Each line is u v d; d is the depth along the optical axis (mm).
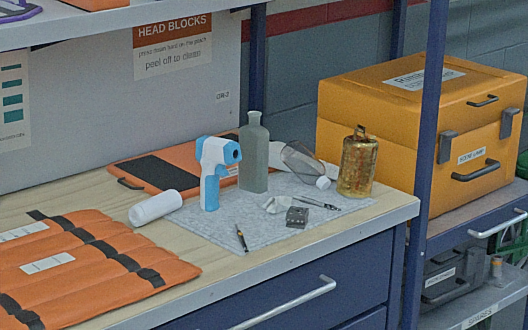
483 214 2630
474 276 2851
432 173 2410
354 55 3036
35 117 2307
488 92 2632
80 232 2090
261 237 2142
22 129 2292
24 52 2238
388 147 2548
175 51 2530
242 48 2715
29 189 2345
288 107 2905
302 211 2188
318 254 2165
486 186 2762
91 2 2025
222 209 2265
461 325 2716
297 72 2888
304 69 2904
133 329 1857
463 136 2610
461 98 2560
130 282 1905
